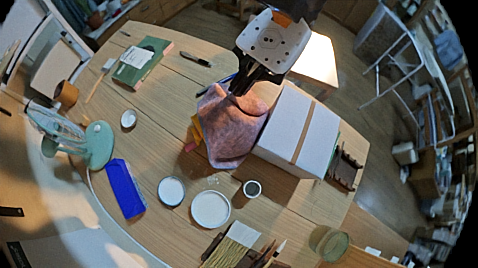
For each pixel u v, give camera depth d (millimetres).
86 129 375
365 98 1260
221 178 367
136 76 420
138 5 988
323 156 276
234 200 354
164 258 313
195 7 1595
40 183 173
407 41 621
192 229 336
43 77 303
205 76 435
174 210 348
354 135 390
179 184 348
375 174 1061
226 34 1430
